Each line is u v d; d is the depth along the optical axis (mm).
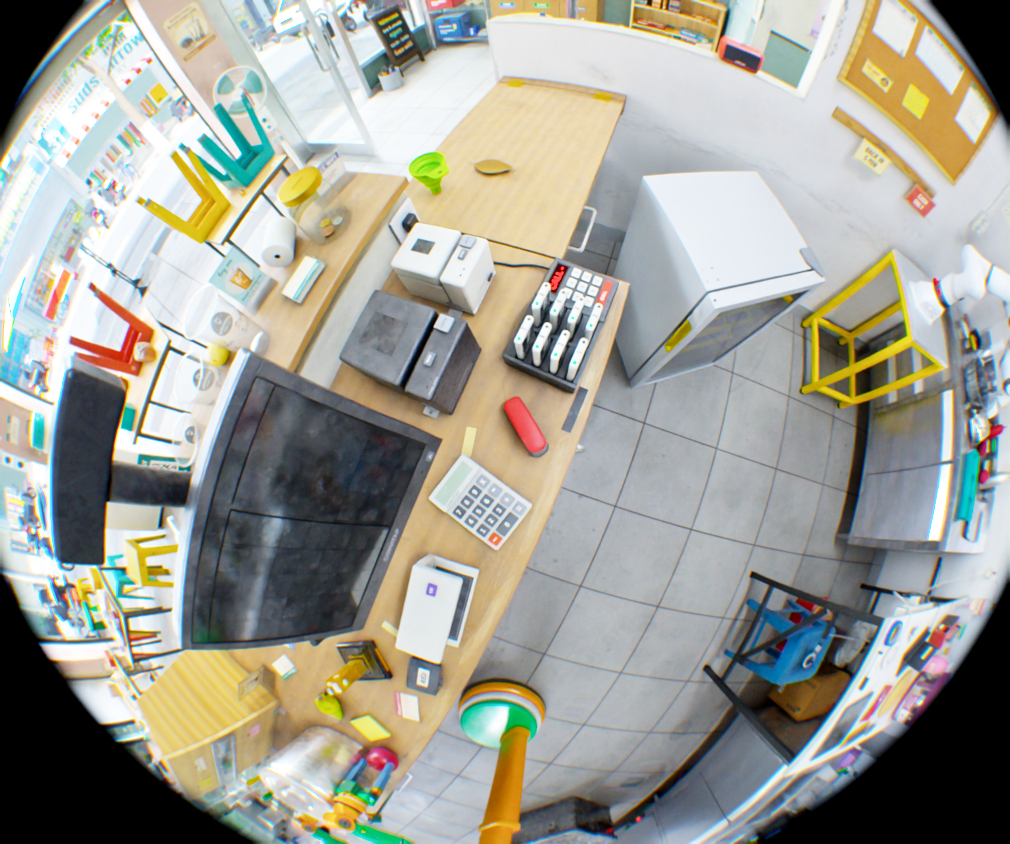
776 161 861
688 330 874
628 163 1257
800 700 532
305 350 575
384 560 426
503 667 1115
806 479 1221
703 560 1192
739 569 1140
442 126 2319
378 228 656
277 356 516
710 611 1090
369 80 2603
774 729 450
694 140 995
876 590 728
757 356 1473
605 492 1365
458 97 2477
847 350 1395
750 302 713
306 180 473
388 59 2640
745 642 848
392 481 418
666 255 868
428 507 581
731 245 749
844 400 1200
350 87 2931
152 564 1320
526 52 922
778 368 1436
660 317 1019
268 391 254
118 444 1108
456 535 559
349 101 1742
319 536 321
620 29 740
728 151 955
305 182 471
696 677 955
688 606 1122
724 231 765
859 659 514
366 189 628
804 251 712
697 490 1309
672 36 2123
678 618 1107
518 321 685
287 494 281
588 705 985
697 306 803
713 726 774
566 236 744
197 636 160
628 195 1431
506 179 826
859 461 1171
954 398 485
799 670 548
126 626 539
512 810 328
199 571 184
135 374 1001
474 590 520
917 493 579
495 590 517
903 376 891
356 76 2433
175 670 246
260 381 245
